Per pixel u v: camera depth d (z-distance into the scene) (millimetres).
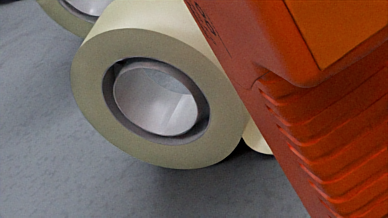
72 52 451
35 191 377
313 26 186
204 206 322
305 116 223
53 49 462
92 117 340
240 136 324
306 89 220
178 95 347
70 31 442
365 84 224
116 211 343
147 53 314
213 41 241
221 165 335
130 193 347
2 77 465
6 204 379
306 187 252
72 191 365
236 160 333
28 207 371
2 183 393
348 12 187
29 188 380
